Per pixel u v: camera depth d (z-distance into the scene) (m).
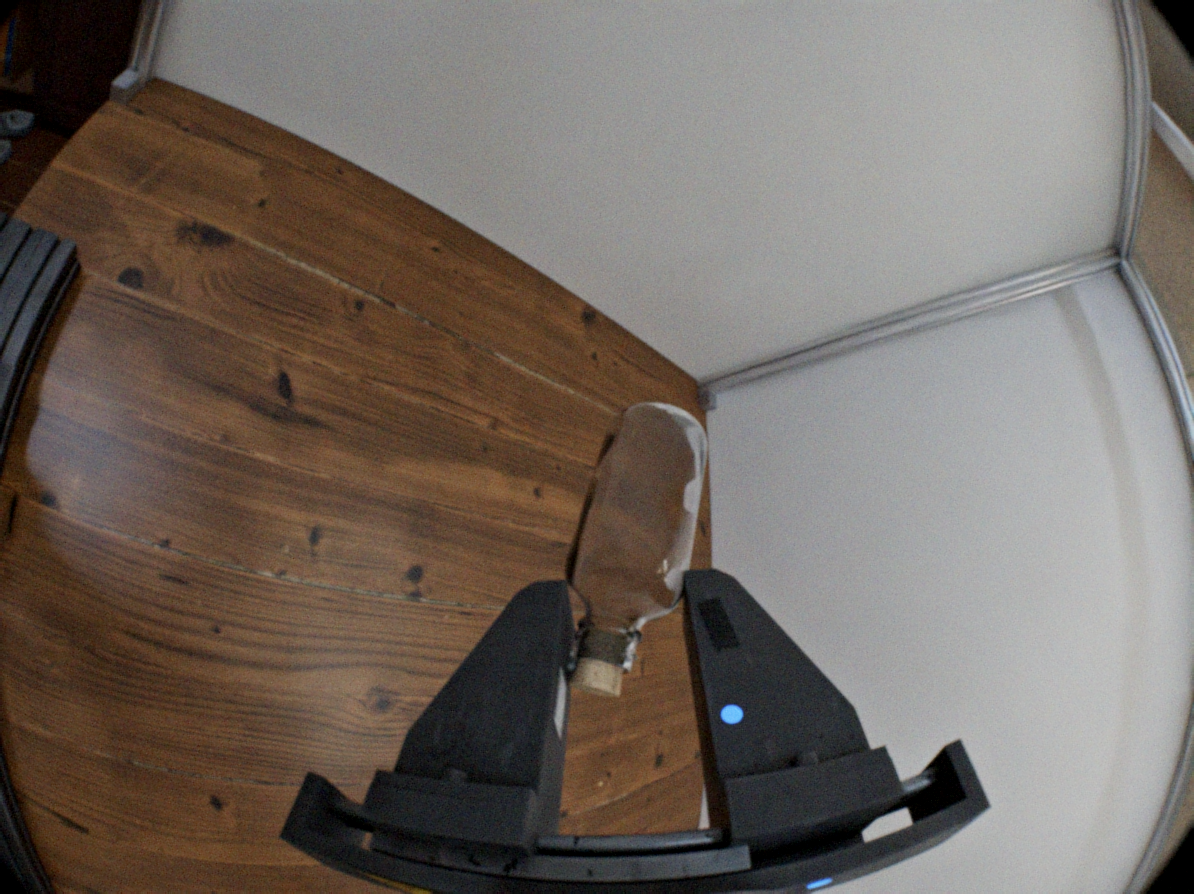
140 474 0.218
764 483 0.729
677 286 0.608
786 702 0.083
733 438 0.799
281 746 0.242
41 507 0.143
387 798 0.064
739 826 0.054
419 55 0.288
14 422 0.126
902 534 0.537
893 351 0.612
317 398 0.344
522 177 0.441
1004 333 0.469
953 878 0.248
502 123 0.372
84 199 0.169
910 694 0.448
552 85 0.331
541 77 0.322
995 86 0.206
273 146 0.326
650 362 0.748
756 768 0.070
